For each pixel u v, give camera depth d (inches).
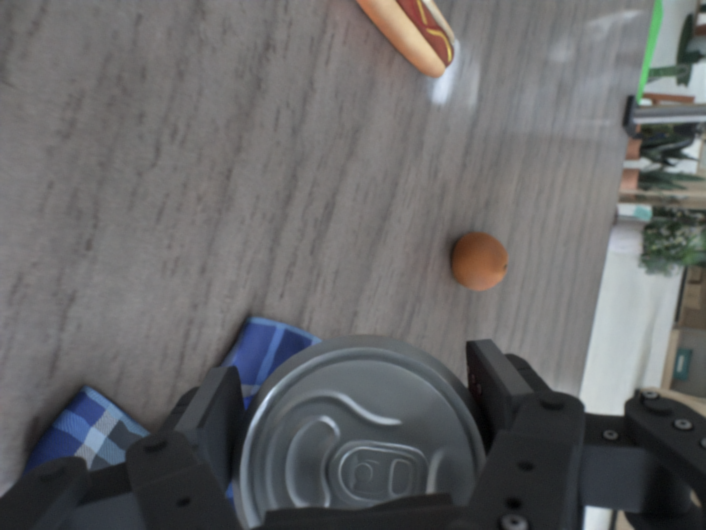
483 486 2.96
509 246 24.90
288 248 13.74
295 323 14.34
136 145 10.21
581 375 38.26
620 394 203.59
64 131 9.18
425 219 18.77
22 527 3.35
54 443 9.21
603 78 32.59
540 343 30.27
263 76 12.35
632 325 203.17
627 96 37.50
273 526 3.18
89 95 9.42
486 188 22.18
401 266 17.99
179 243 11.24
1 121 8.44
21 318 9.06
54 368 9.60
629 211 173.25
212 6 11.07
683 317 293.97
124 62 9.82
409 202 17.83
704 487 3.16
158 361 11.24
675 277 272.97
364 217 16.04
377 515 3.17
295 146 13.44
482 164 21.60
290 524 3.18
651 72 90.29
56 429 9.30
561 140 28.36
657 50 172.56
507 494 2.88
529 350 29.01
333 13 13.83
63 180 9.28
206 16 10.99
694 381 289.10
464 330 22.42
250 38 11.92
